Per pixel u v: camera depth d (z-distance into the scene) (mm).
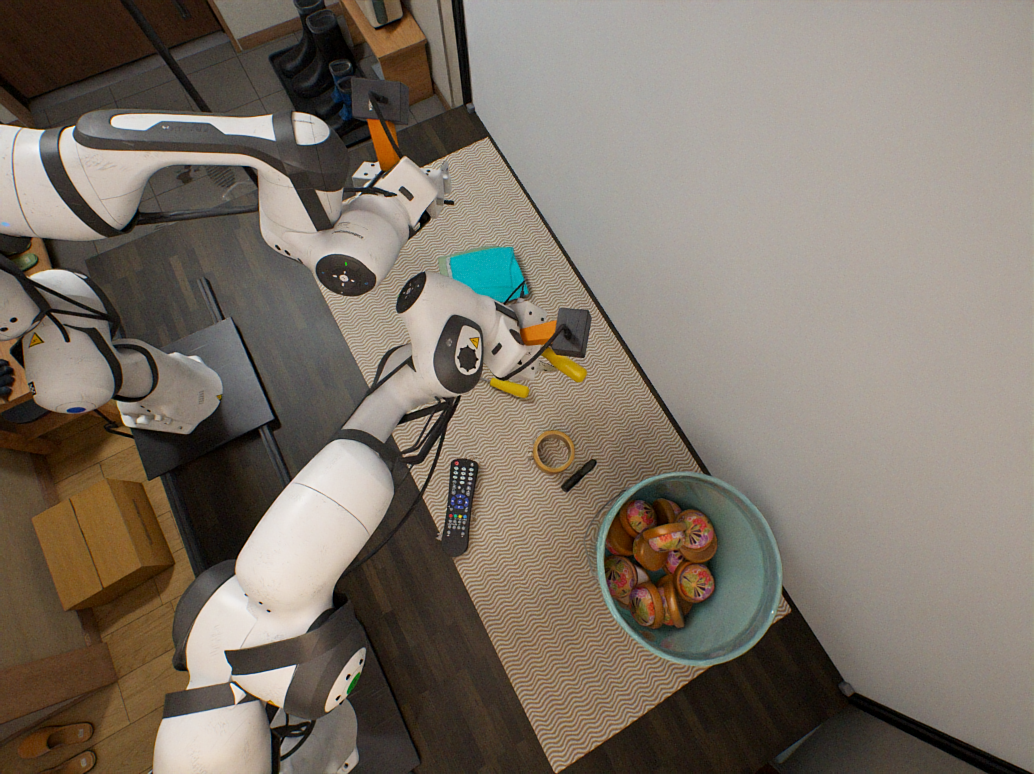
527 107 1114
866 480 695
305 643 501
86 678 1558
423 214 720
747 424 909
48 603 1588
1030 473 483
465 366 686
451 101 2260
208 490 1120
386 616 1055
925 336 514
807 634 1064
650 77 704
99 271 1267
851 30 441
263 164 548
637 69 721
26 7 2054
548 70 952
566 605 1068
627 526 1056
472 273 1254
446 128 1421
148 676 1667
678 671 1037
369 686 993
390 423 727
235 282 1268
